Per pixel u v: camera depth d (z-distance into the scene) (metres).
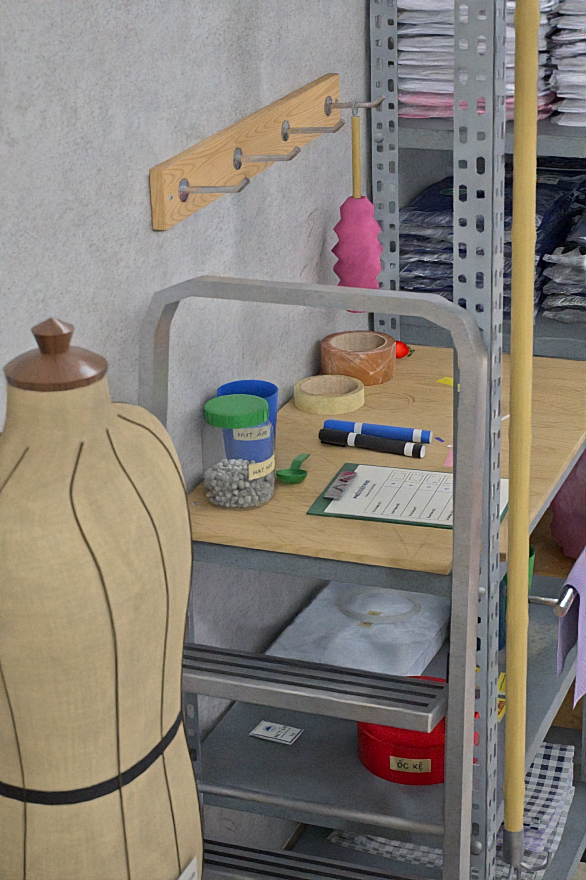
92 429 1.549
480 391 1.963
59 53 1.898
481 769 2.167
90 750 1.578
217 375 2.369
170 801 1.679
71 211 1.958
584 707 2.892
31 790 1.589
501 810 2.268
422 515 2.204
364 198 2.609
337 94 2.616
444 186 3.027
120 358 2.104
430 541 2.145
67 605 1.501
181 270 2.233
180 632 1.663
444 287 2.901
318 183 2.635
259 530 2.187
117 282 2.076
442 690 2.063
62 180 1.932
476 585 2.022
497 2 1.856
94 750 1.580
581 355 2.795
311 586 2.790
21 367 1.541
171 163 2.140
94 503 1.528
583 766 2.929
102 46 1.983
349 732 2.426
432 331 2.868
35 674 1.525
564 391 2.587
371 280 2.640
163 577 1.594
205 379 2.335
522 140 1.901
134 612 1.556
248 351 2.458
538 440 2.422
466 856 2.086
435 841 2.229
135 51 2.057
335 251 2.626
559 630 2.268
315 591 2.809
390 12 2.713
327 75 2.601
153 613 1.583
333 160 2.682
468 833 2.085
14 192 1.843
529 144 1.902
